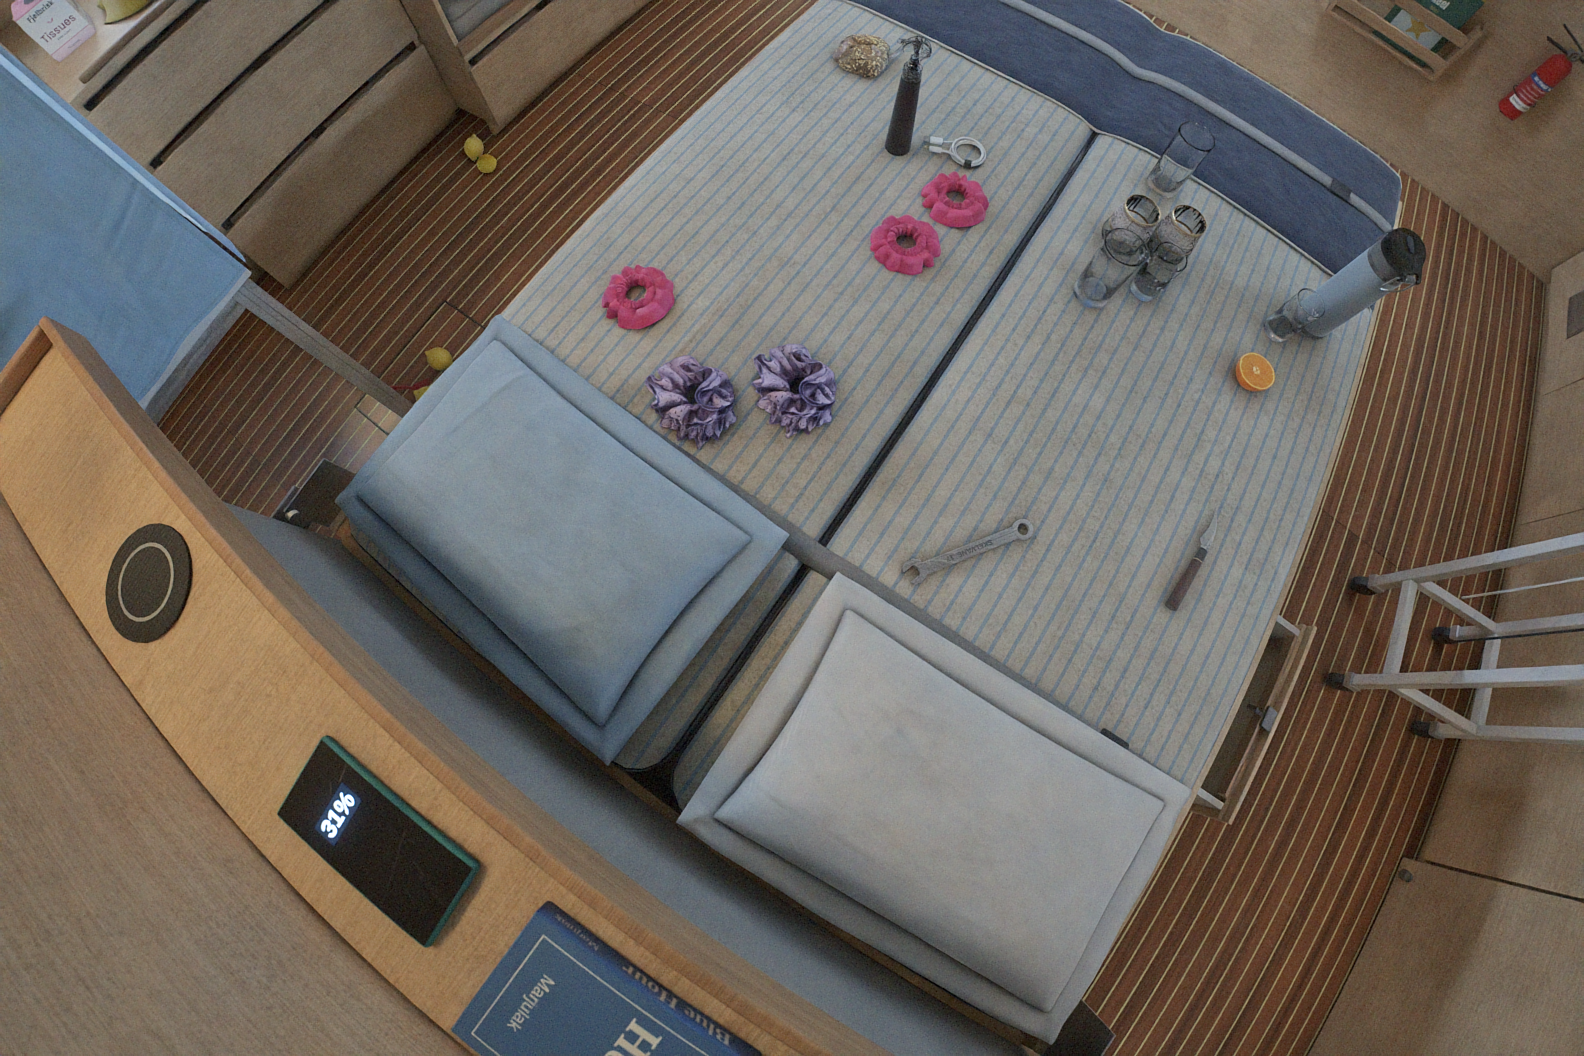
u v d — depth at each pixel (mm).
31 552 422
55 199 524
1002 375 998
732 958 374
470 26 1493
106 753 333
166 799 344
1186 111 1149
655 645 836
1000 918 679
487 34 1536
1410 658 1408
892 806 717
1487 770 1182
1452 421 1590
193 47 1071
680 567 819
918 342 1014
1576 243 1562
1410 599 1251
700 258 1057
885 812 716
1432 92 1583
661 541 815
